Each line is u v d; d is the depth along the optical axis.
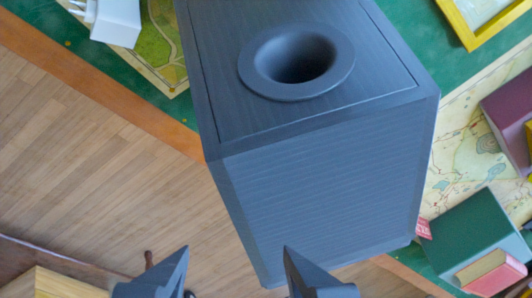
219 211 1.993
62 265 1.703
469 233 1.073
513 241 1.051
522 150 0.853
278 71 0.389
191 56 0.383
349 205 0.396
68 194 1.678
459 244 1.077
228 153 0.311
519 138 0.817
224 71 0.364
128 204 1.808
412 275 1.427
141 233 1.978
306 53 0.383
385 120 0.322
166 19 0.557
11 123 1.367
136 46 0.575
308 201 0.375
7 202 1.626
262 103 0.335
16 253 1.577
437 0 0.608
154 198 1.820
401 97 0.317
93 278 1.826
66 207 1.730
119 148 1.570
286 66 0.392
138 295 0.193
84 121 1.441
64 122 1.423
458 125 0.874
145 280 0.217
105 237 1.938
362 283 3.039
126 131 1.520
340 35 0.365
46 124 1.409
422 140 0.351
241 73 0.355
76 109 1.398
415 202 0.423
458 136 0.902
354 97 0.324
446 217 1.127
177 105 0.666
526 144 0.839
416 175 0.387
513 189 1.156
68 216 1.774
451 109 0.830
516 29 0.714
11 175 1.531
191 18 0.419
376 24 0.371
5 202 1.623
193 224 2.020
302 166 0.338
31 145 1.456
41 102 1.342
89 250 1.984
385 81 0.329
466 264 1.073
